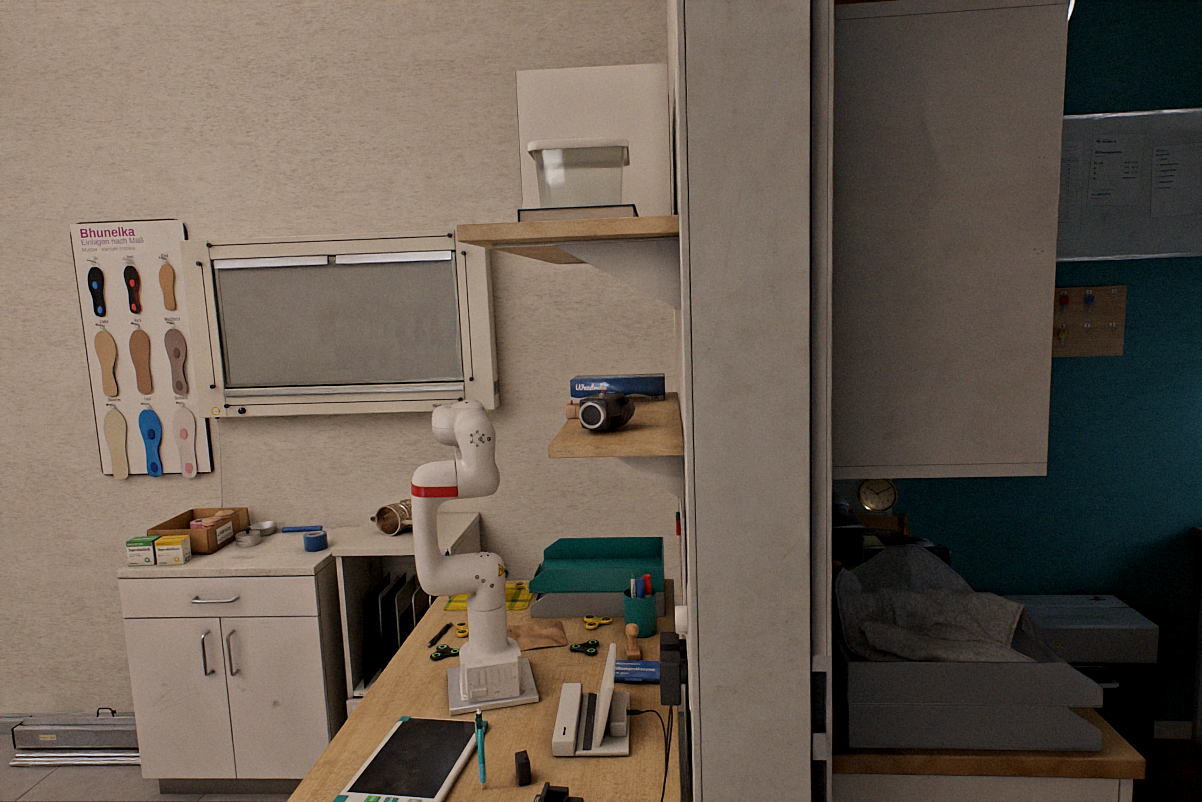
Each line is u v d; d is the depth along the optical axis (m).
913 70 0.997
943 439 1.060
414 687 1.700
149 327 2.737
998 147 1.003
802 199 0.871
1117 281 2.503
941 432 1.059
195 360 2.666
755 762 0.971
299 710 2.451
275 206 2.662
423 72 2.564
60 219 2.722
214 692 2.463
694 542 0.936
